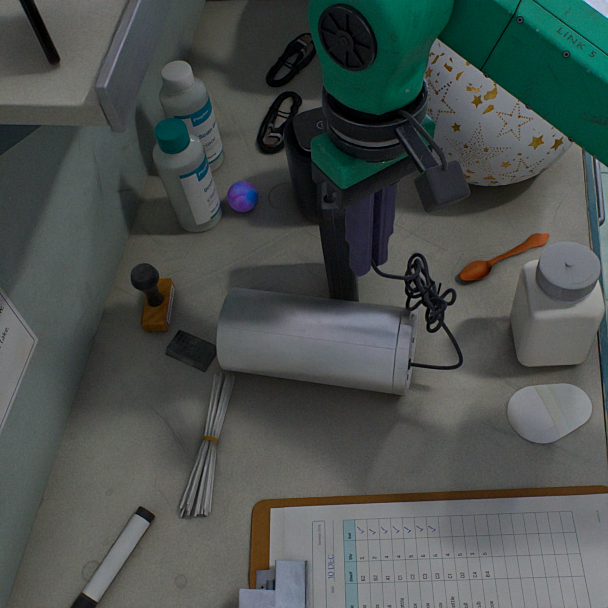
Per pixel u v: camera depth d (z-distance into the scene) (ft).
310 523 2.232
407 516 2.211
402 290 2.666
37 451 2.332
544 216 2.780
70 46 1.607
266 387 2.511
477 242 2.747
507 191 2.863
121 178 2.840
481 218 2.805
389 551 2.163
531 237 2.727
